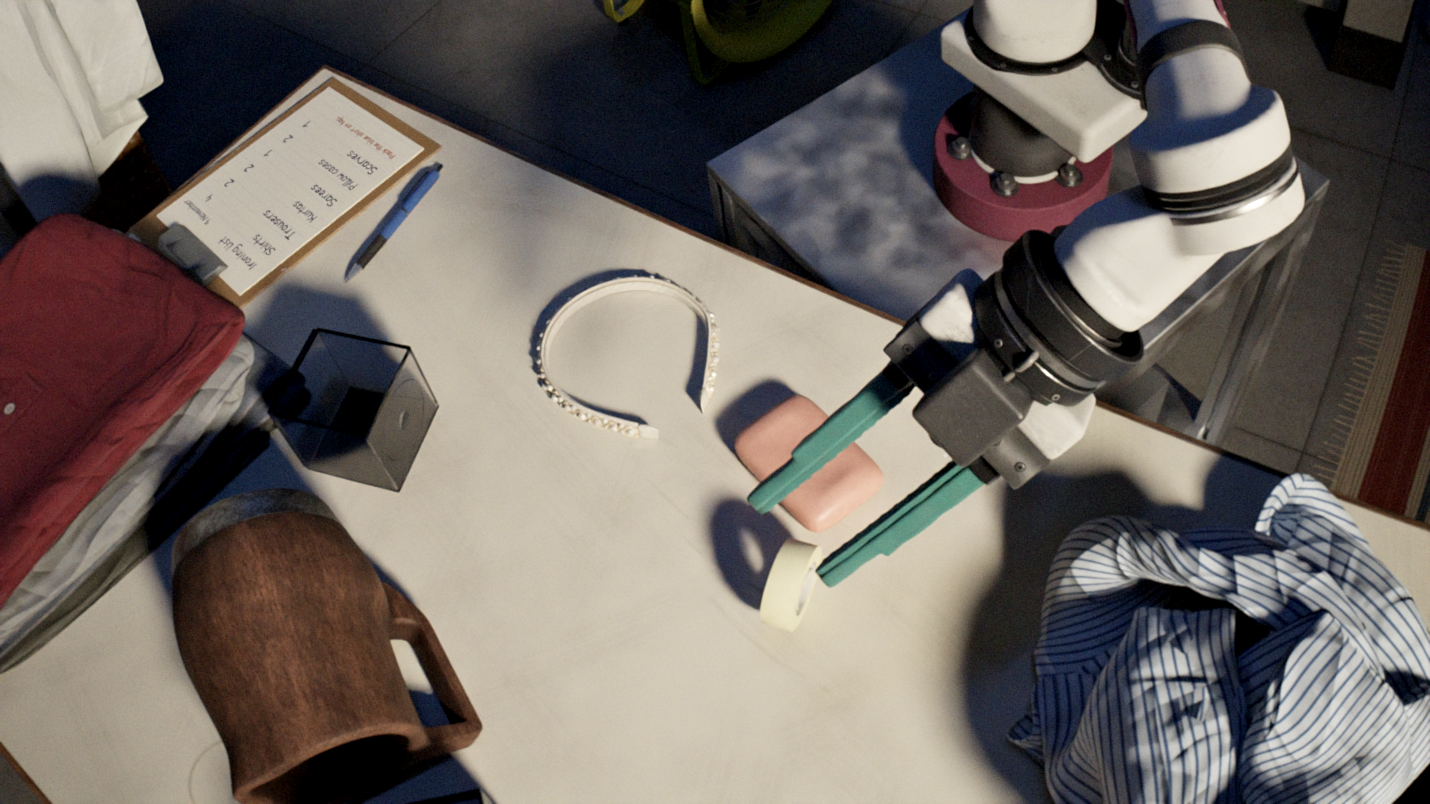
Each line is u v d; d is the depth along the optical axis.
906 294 1.018
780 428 0.750
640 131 2.096
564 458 0.795
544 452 0.802
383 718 0.571
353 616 0.624
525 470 0.793
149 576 0.769
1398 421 1.313
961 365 0.431
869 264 1.053
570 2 2.427
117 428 0.757
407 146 1.073
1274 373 1.440
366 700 0.577
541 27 2.382
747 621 0.674
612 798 0.598
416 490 0.795
